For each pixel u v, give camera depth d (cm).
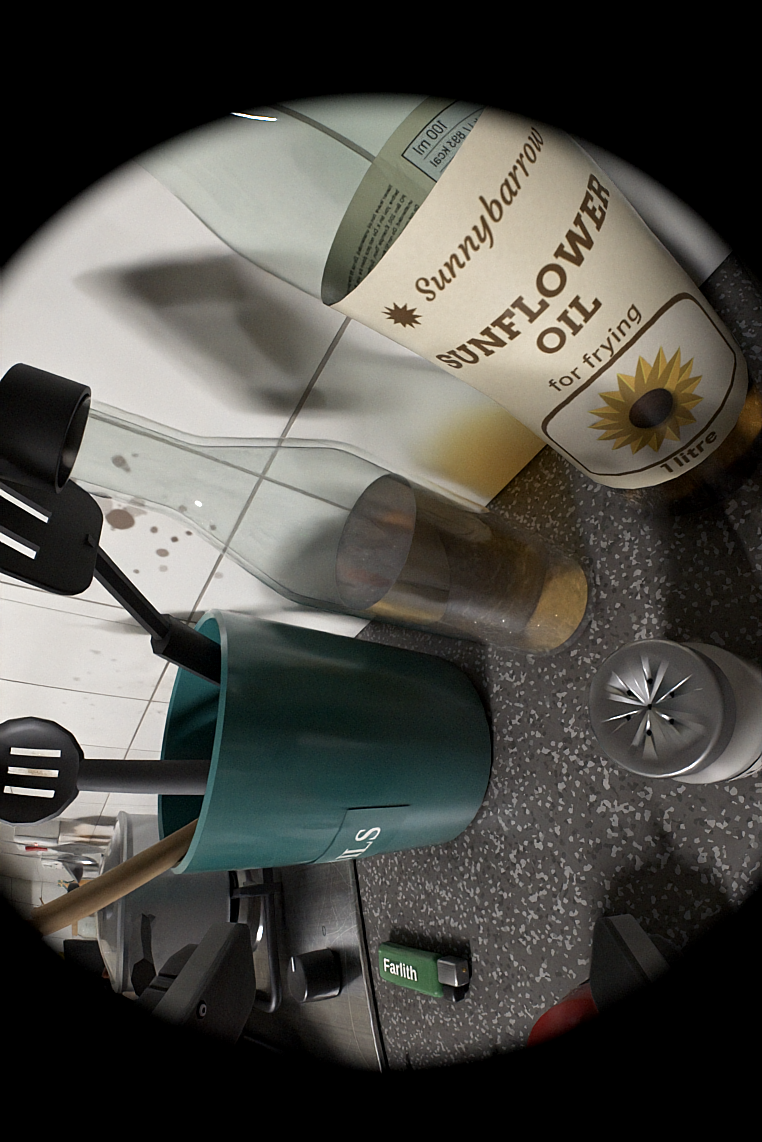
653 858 15.1
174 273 15.1
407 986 21.9
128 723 44.4
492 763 22.9
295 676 18.1
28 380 9.6
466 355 11.0
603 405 12.0
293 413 20.8
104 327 16.0
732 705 9.2
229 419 20.4
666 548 17.9
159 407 19.3
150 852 16.5
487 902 20.7
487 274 8.6
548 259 8.5
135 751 50.9
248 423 20.8
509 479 26.6
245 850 16.1
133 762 22.2
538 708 21.5
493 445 24.4
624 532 19.8
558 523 23.1
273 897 36.4
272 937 34.2
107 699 39.7
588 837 17.5
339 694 18.8
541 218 7.9
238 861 16.4
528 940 18.2
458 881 22.6
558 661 21.2
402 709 20.5
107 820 77.3
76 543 12.3
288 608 33.2
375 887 28.0
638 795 16.4
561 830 18.7
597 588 20.3
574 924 16.8
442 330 10.2
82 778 21.9
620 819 16.7
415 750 20.0
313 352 18.7
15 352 15.7
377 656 22.5
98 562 13.2
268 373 19.0
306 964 27.2
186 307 16.2
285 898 36.5
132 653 34.3
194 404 19.5
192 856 15.1
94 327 15.9
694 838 14.1
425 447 23.7
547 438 15.0
